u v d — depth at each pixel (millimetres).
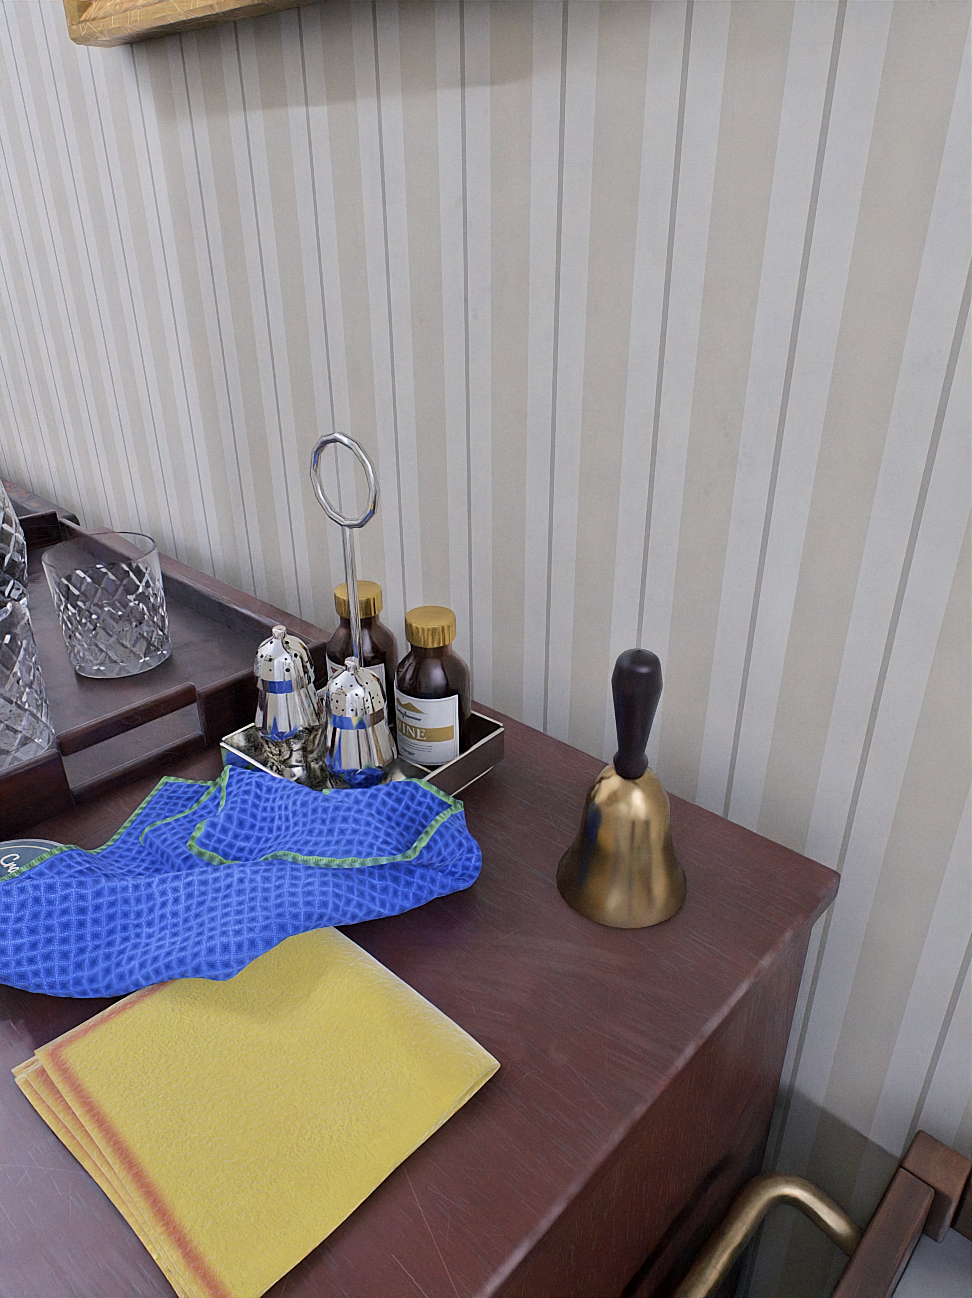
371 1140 342
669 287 476
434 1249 314
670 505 521
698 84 430
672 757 586
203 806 520
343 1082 366
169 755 578
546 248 520
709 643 535
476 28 503
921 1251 483
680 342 482
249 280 725
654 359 496
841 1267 639
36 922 404
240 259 723
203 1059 377
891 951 520
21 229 972
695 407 489
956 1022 507
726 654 529
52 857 448
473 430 609
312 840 459
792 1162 637
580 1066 380
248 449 810
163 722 617
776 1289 697
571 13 462
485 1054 378
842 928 539
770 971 439
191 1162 335
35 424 1128
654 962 431
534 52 484
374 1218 324
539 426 568
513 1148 347
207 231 741
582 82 470
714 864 493
